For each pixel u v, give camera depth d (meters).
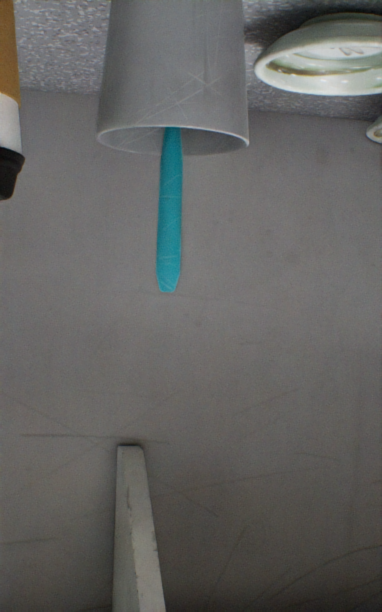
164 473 0.632
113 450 0.623
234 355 0.644
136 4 0.334
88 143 0.619
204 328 0.639
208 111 0.329
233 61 0.340
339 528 0.663
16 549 0.608
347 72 0.486
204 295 0.639
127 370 0.625
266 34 0.465
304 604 0.657
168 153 0.351
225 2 0.338
